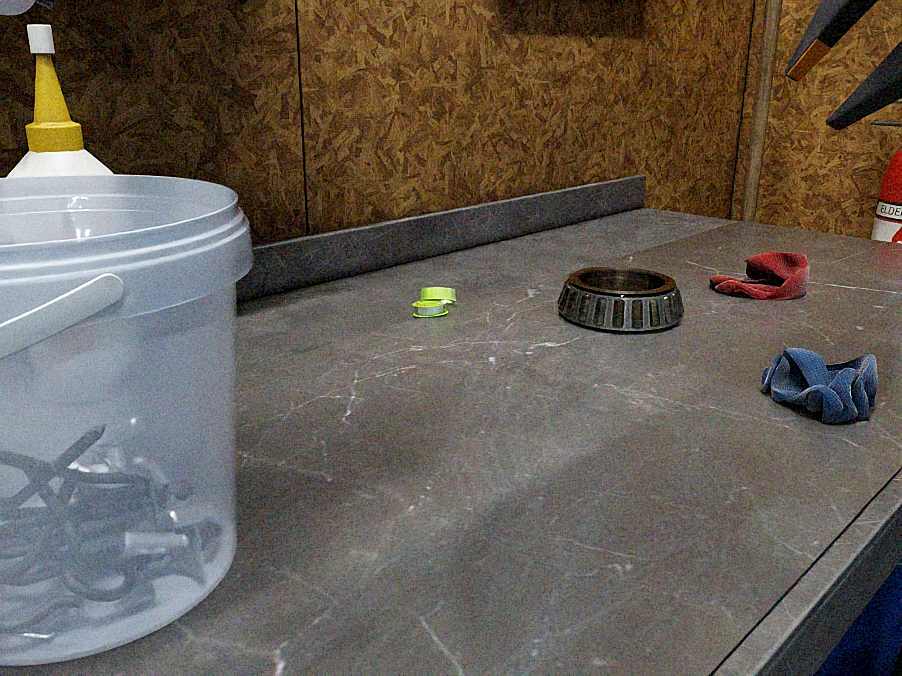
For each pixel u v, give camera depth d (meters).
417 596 0.430
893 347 0.799
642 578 0.445
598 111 1.393
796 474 0.556
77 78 0.775
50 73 0.620
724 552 0.469
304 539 0.479
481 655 0.388
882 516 0.512
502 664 0.382
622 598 0.429
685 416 0.644
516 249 1.203
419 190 1.131
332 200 1.026
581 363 0.754
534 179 1.309
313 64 0.961
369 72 1.023
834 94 1.639
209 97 0.876
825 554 0.473
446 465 0.566
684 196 1.677
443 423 0.630
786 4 1.662
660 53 1.491
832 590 0.450
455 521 0.499
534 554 0.466
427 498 0.524
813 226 1.726
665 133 1.567
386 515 0.505
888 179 1.490
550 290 0.985
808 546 0.475
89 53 0.778
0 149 0.741
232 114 0.900
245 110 0.910
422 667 0.380
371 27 1.009
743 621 0.412
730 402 0.671
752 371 0.737
